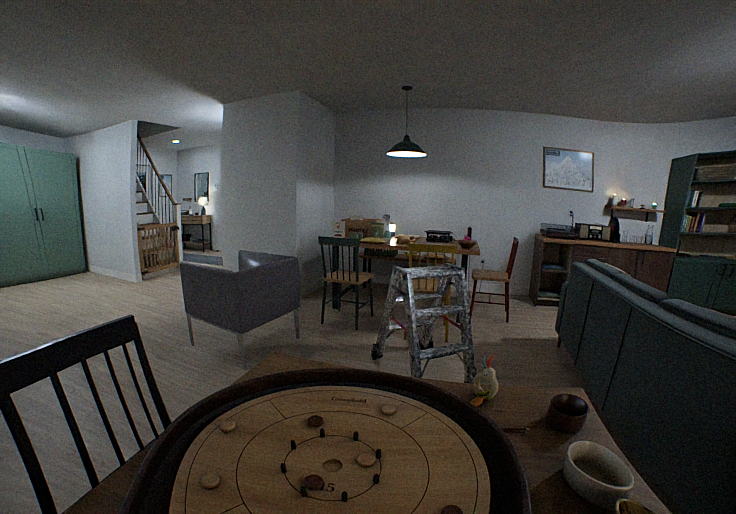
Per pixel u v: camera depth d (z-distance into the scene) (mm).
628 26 1542
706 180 2836
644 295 1288
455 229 4218
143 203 5088
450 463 485
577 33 1635
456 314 3401
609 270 1766
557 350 2419
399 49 2280
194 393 1792
